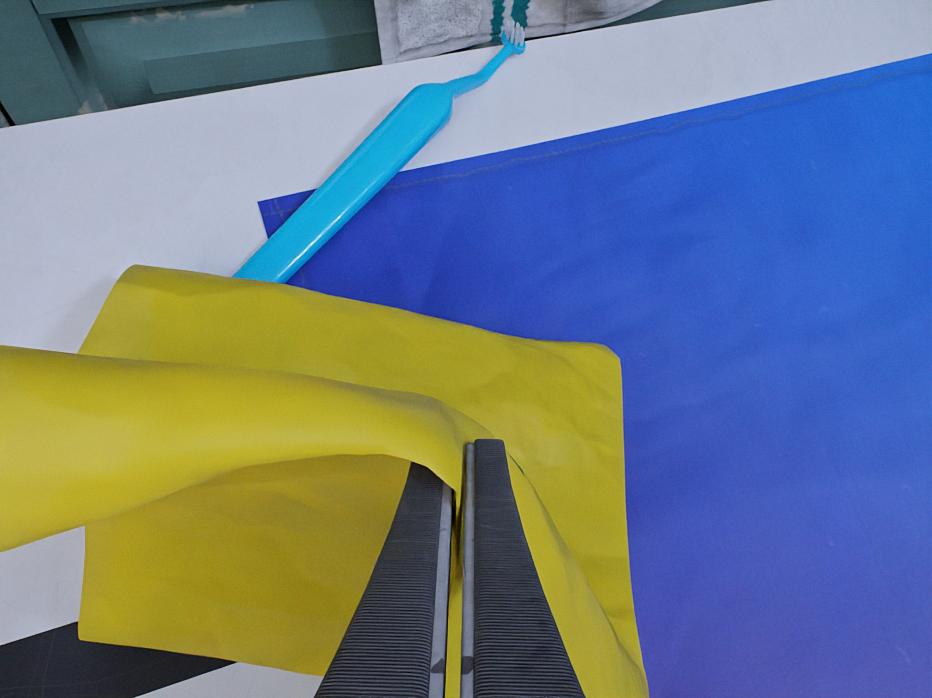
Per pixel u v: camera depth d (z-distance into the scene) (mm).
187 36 374
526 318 277
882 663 250
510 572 80
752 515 262
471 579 80
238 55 390
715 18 342
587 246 291
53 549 230
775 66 337
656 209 301
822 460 273
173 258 268
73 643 222
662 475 263
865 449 276
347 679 68
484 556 82
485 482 93
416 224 284
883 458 276
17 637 221
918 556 265
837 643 251
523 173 299
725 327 287
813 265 302
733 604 251
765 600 252
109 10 344
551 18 392
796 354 286
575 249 290
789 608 253
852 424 279
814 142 324
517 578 79
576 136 308
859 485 271
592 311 281
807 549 260
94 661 221
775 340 287
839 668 248
